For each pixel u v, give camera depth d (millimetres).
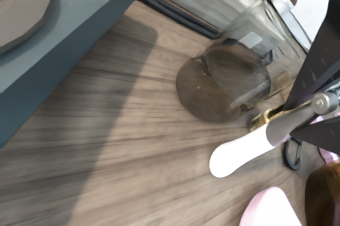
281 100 194
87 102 53
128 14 84
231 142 83
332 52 51
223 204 73
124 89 65
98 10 54
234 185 83
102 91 58
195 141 79
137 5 92
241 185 86
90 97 54
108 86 61
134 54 76
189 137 77
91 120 51
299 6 475
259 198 79
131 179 52
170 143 69
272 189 85
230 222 70
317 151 198
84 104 52
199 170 73
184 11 128
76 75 54
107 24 57
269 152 122
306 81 60
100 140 51
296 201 115
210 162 77
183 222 57
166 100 78
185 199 62
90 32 50
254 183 94
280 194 86
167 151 66
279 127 69
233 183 83
